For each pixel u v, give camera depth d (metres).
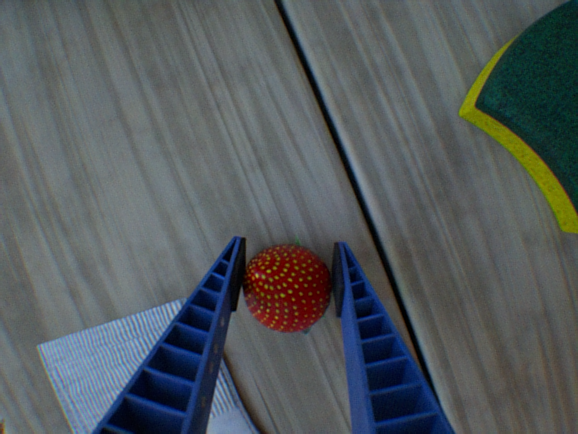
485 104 0.162
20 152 0.187
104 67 0.186
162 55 0.186
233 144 0.188
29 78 0.186
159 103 0.187
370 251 0.190
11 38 0.185
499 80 0.161
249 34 0.186
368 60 0.187
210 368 0.116
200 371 0.107
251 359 0.192
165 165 0.188
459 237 0.190
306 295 0.157
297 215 0.189
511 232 0.191
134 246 0.189
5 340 0.190
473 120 0.184
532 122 0.162
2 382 0.191
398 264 0.191
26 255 0.189
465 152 0.189
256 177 0.189
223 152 0.188
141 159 0.188
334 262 0.172
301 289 0.155
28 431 0.192
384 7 0.186
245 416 0.190
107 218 0.189
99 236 0.189
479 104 0.165
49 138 0.187
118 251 0.189
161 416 0.096
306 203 0.189
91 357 0.186
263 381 0.192
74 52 0.186
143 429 0.101
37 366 0.191
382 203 0.190
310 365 0.192
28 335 0.190
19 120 0.187
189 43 0.186
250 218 0.189
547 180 0.179
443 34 0.187
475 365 0.193
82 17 0.185
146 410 0.097
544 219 0.191
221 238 0.189
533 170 0.184
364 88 0.188
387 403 0.105
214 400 0.188
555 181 0.173
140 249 0.189
